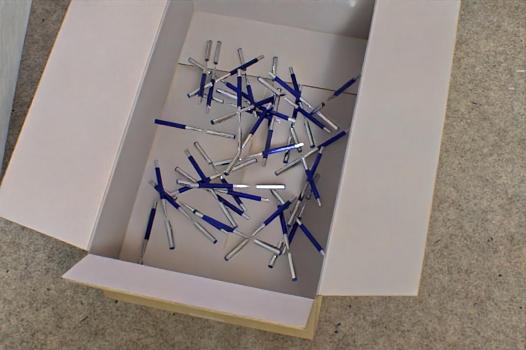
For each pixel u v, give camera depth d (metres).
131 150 1.385
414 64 1.341
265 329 1.361
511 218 1.448
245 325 1.364
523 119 1.526
